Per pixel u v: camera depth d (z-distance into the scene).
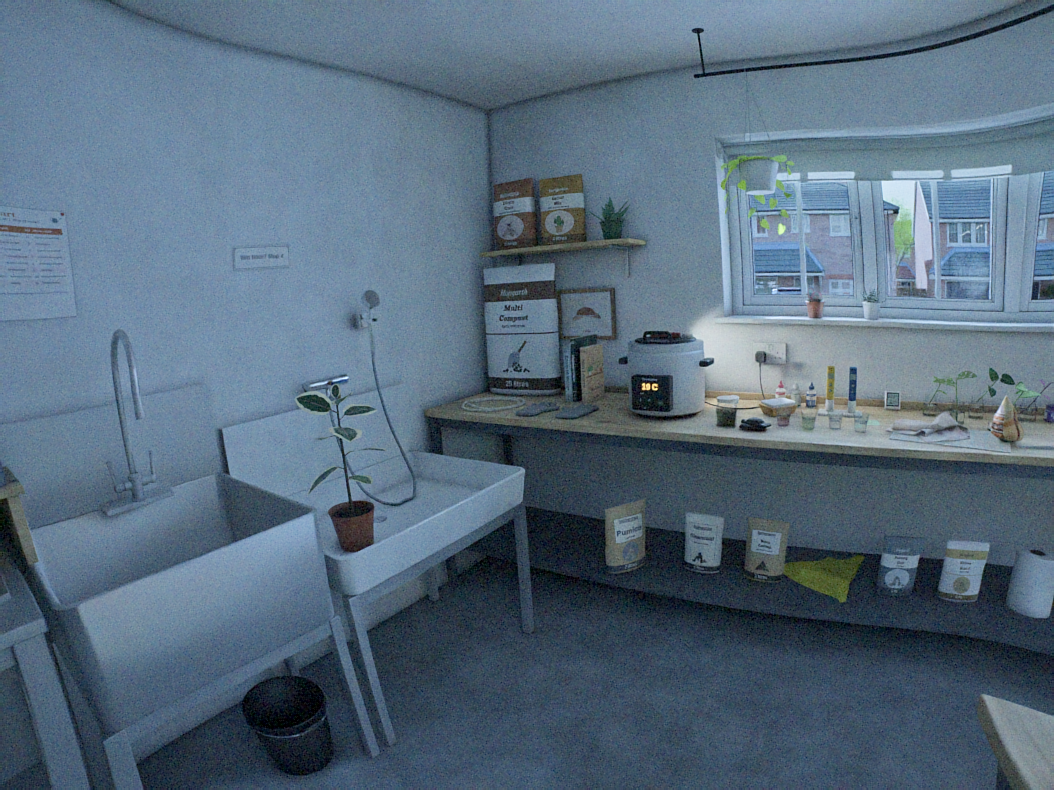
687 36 1.853
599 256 2.623
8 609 0.791
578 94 2.504
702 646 2.045
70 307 1.224
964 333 1.788
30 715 1.122
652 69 2.240
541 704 1.789
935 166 1.792
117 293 1.348
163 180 1.430
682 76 2.216
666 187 2.379
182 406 1.545
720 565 2.219
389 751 1.531
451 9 1.586
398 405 2.380
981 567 1.555
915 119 1.726
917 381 1.935
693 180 2.306
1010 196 1.703
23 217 1.116
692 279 2.403
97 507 1.284
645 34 1.855
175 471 1.524
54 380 1.201
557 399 2.595
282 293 1.891
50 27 1.149
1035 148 1.599
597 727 1.644
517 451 3.099
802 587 1.942
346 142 2.058
